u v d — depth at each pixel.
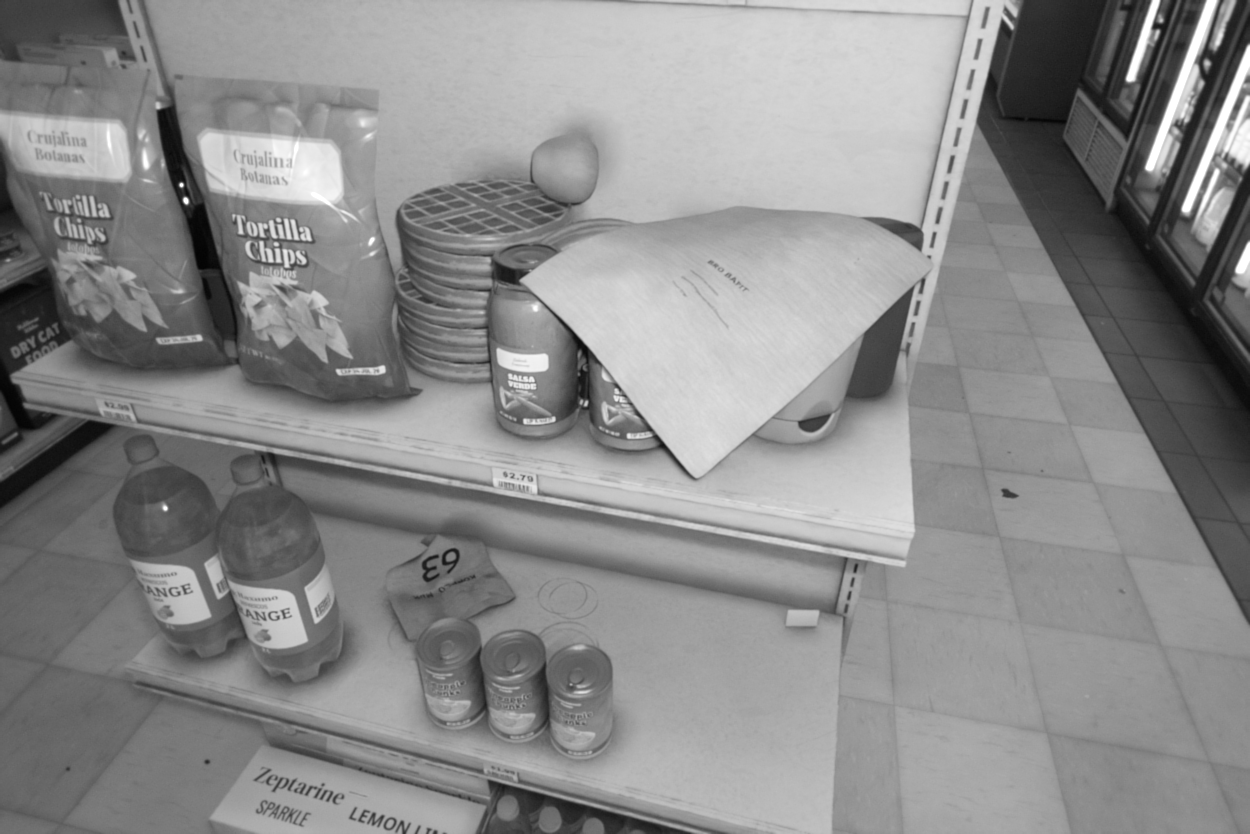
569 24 0.812
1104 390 2.794
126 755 1.635
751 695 1.024
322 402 0.804
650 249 0.679
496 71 0.856
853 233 0.701
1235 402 2.719
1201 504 2.283
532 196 0.876
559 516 1.184
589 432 0.764
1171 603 1.989
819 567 1.109
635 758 0.951
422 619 1.105
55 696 1.749
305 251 0.710
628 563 1.199
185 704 1.734
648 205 0.893
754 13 0.764
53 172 0.744
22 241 2.272
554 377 0.720
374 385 0.788
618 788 0.920
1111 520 2.240
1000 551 2.136
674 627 1.114
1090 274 3.563
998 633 1.908
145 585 0.985
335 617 1.031
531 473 0.731
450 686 0.937
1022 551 2.137
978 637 1.898
